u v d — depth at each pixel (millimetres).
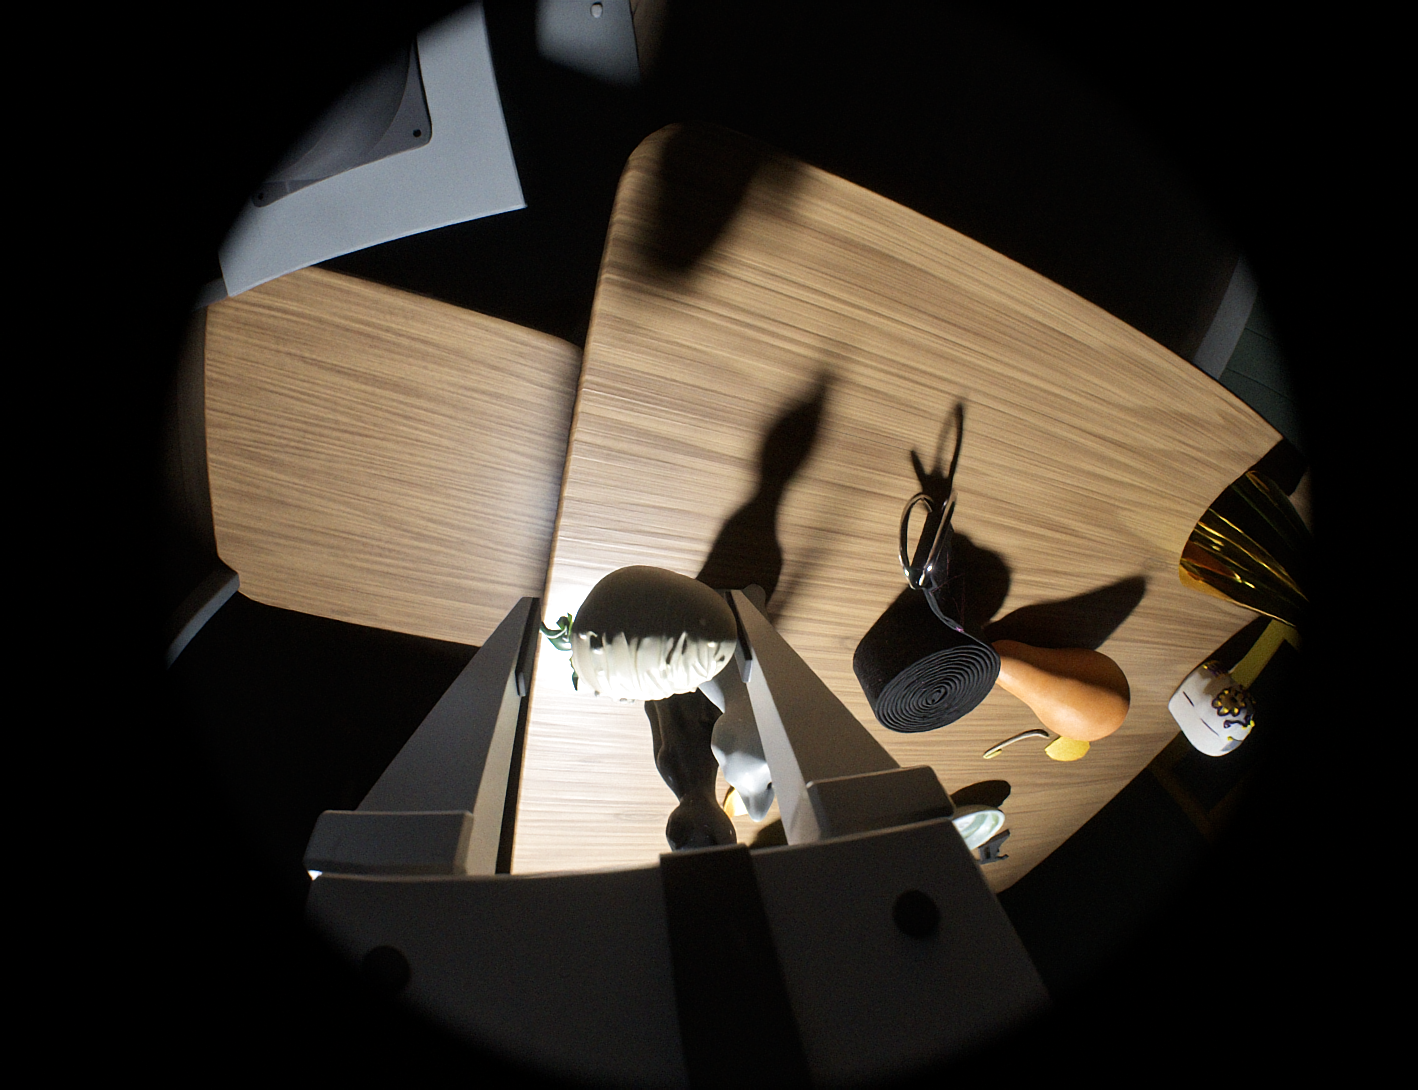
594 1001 51
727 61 702
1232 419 280
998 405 245
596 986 53
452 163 273
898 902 63
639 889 64
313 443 466
